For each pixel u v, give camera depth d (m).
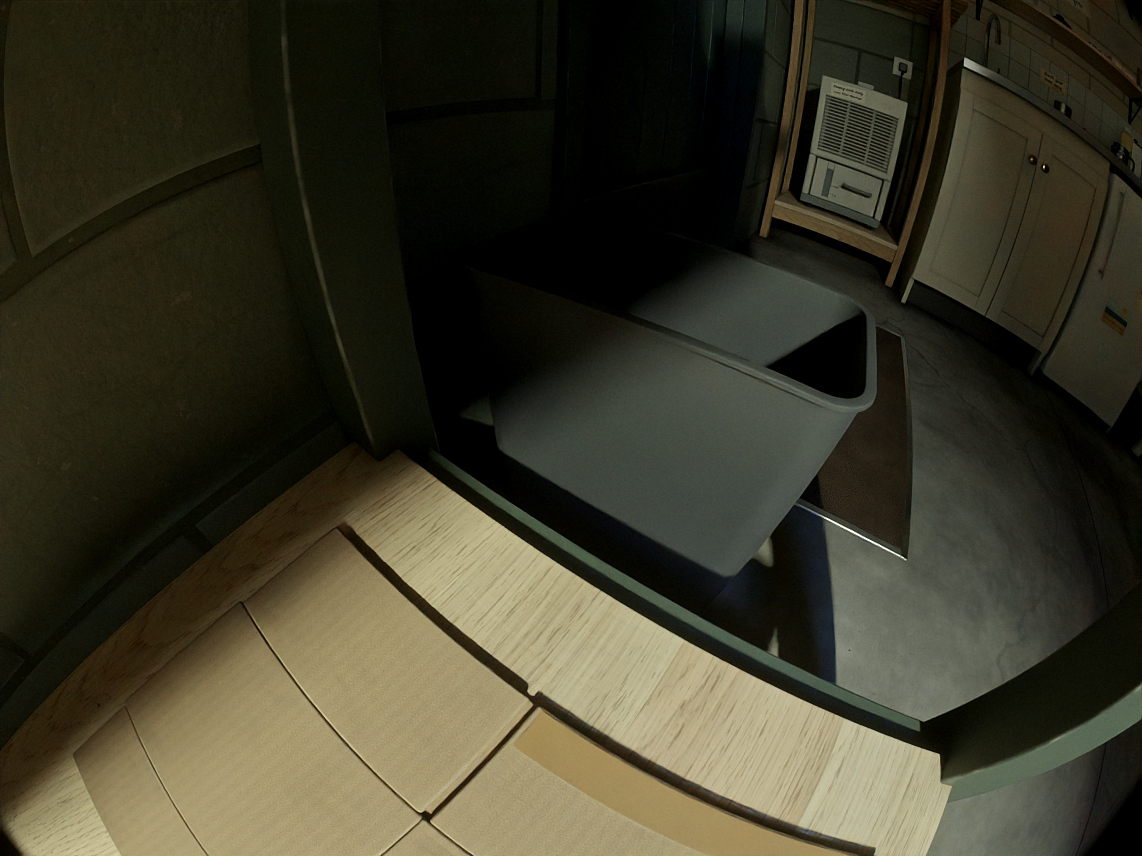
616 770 0.144
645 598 0.240
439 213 0.347
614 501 0.370
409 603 0.207
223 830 0.087
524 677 0.187
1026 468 0.571
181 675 0.146
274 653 0.173
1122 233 0.368
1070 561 0.372
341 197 0.187
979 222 0.818
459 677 0.178
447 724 0.159
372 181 0.197
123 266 0.155
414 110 0.276
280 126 0.150
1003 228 0.761
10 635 0.089
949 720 0.136
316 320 0.231
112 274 0.150
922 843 0.076
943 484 0.562
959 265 0.936
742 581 0.466
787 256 1.333
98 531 0.176
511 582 0.229
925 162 0.924
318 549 0.226
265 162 0.177
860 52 1.049
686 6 0.627
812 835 0.107
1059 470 0.553
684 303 0.402
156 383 0.200
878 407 0.713
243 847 0.084
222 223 0.201
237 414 0.264
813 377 0.353
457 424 0.501
